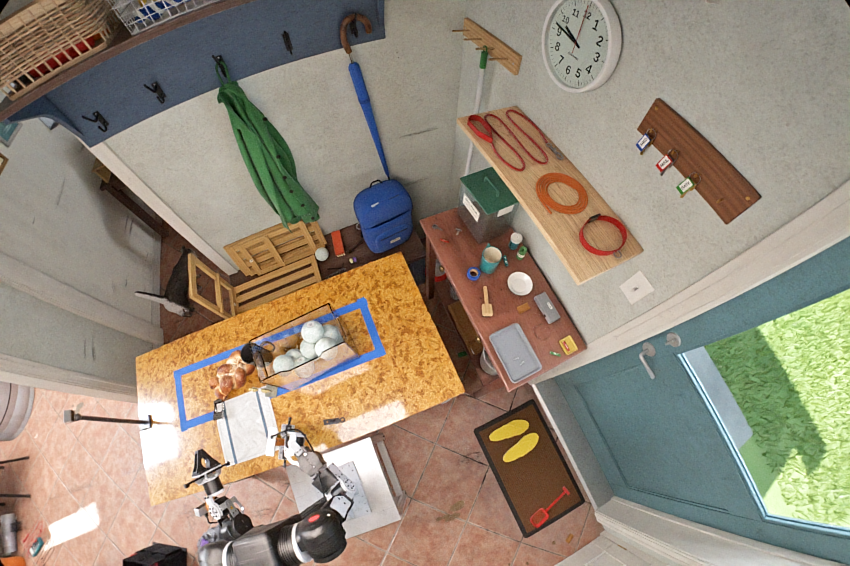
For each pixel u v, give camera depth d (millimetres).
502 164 855
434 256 1611
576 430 1747
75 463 1535
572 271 707
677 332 867
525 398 1851
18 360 873
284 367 1019
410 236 1817
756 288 577
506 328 1146
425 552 1467
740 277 490
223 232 1433
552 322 1171
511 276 1235
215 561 535
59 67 438
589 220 753
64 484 1458
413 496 1606
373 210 1413
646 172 639
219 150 1066
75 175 1492
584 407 1626
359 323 1238
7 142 979
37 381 964
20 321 942
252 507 1540
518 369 1092
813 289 447
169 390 1094
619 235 753
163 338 1986
